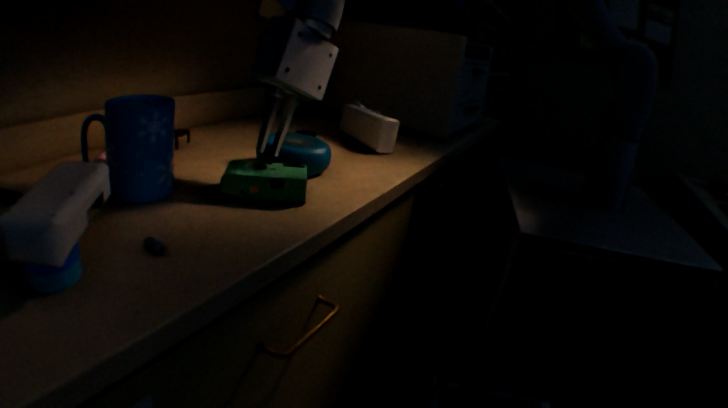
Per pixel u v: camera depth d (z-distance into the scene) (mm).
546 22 2407
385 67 1035
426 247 1049
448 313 1865
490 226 1039
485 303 1972
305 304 531
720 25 1799
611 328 1805
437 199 1008
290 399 570
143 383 292
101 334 260
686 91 2059
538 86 2547
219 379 394
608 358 1576
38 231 252
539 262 585
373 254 709
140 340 270
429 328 1517
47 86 530
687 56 1994
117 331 268
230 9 860
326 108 1140
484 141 1410
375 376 1003
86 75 597
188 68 812
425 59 984
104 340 255
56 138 560
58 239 267
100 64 617
